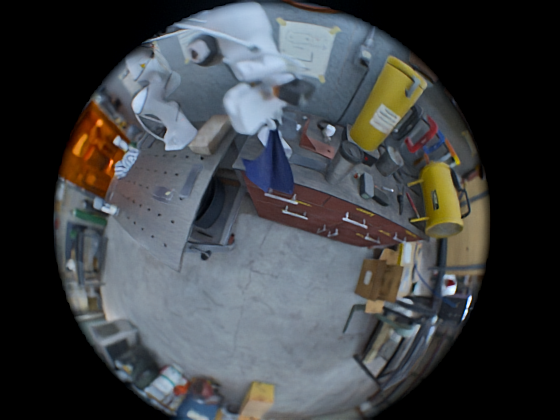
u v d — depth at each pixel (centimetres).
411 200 43.7
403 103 14.5
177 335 103.0
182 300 115.9
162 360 84.0
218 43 6.0
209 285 121.2
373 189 41.6
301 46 19.3
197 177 47.5
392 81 11.1
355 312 106.0
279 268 125.3
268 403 50.6
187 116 70.4
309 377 88.9
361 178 44.9
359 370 83.0
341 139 51.7
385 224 51.1
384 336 74.1
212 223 103.9
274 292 120.1
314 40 14.7
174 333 103.4
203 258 52.1
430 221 30.1
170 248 41.3
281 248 129.5
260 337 108.1
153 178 48.7
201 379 76.0
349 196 45.1
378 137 32.8
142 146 55.3
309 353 101.0
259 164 44.8
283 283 122.0
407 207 44.2
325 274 123.0
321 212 68.0
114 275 114.9
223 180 112.6
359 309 107.5
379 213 43.6
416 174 49.4
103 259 119.6
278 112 24.2
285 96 15.5
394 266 95.9
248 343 105.9
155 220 43.8
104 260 119.3
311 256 127.4
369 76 21.1
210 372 89.5
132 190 48.1
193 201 45.2
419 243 60.9
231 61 9.5
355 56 15.2
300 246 129.7
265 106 19.4
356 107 40.3
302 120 54.3
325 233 110.2
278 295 119.4
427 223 32.8
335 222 75.3
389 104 18.6
